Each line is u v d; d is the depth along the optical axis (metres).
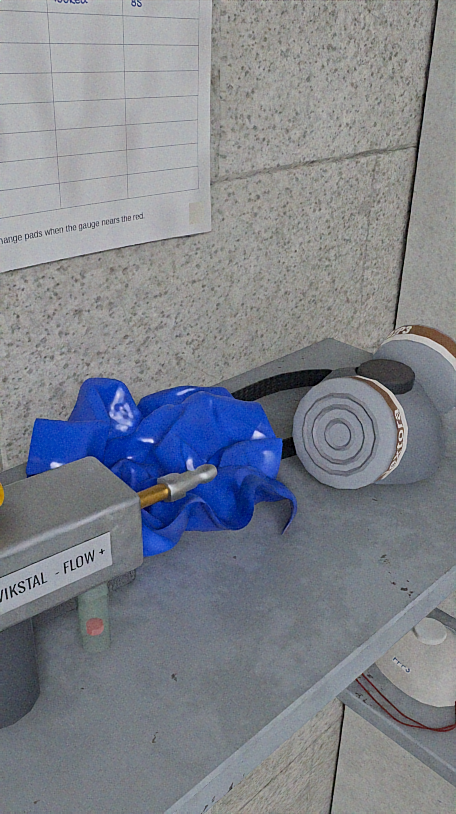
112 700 0.384
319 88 0.674
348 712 1.206
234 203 0.650
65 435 0.532
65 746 0.360
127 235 0.574
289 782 1.183
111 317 0.599
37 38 0.471
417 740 0.809
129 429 0.599
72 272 0.557
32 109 0.485
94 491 0.366
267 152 0.656
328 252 0.768
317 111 0.683
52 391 0.583
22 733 0.366
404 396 0.561
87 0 0.485
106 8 0.497
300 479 0.568
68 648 0.415
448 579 0.478
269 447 0.538
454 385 0.598
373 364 0.581
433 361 0.594
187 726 0.371
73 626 0.430
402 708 0.846
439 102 0.767
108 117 0.527
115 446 0.572
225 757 0.356
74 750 0.358
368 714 0.851
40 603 0.350
